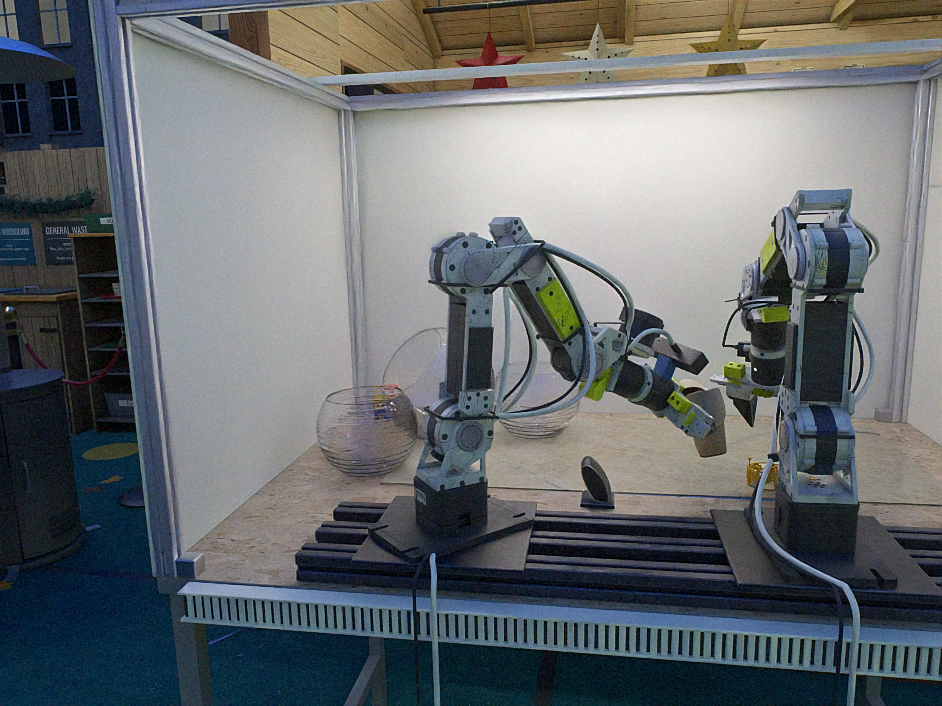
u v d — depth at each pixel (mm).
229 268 1244
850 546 933
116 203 945
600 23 4095
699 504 1245
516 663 2313
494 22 4137
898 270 1640
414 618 912
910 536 1015
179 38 1035
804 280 915
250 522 1220
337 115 1759
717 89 1607
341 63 2935
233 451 1263
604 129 1692
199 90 1145
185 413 1113
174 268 1081
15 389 2912
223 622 1000
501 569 941
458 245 966
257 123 1343
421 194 1793
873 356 1096
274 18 2367
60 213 5167
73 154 5170
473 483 1026
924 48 1370
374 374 1902
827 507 925
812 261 891
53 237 5227
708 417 1139
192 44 1069
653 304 1746
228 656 2390
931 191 1557
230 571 1052
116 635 2528
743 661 885
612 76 2156
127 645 2467
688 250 1710
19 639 2519
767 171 1648
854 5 3605
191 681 1078
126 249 954
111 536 3323
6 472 2947
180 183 1095
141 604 2728
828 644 861
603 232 1735
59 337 4805
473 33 4243
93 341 4882
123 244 954
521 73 1514
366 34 3230
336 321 1763
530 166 1736
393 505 1155
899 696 2112
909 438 1561
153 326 979
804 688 2158
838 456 928
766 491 1286
